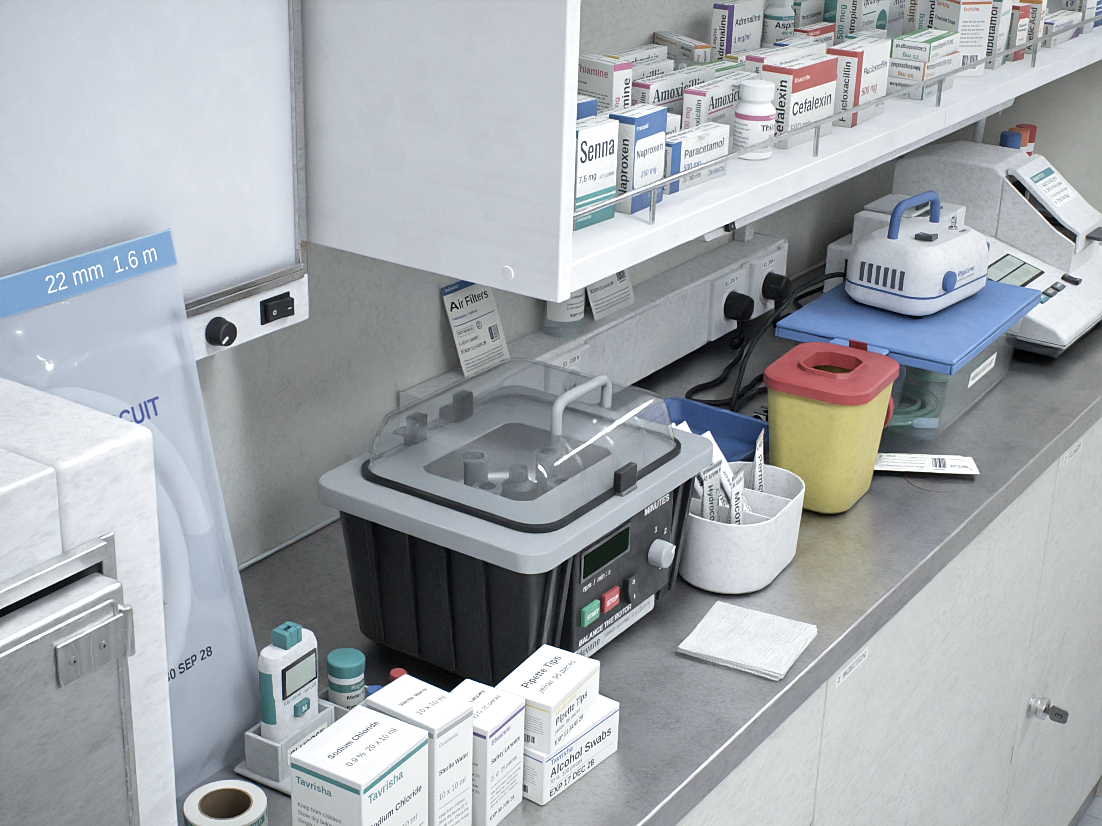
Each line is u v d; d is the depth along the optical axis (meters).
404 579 1.483
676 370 2.237
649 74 1.838
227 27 1.338
